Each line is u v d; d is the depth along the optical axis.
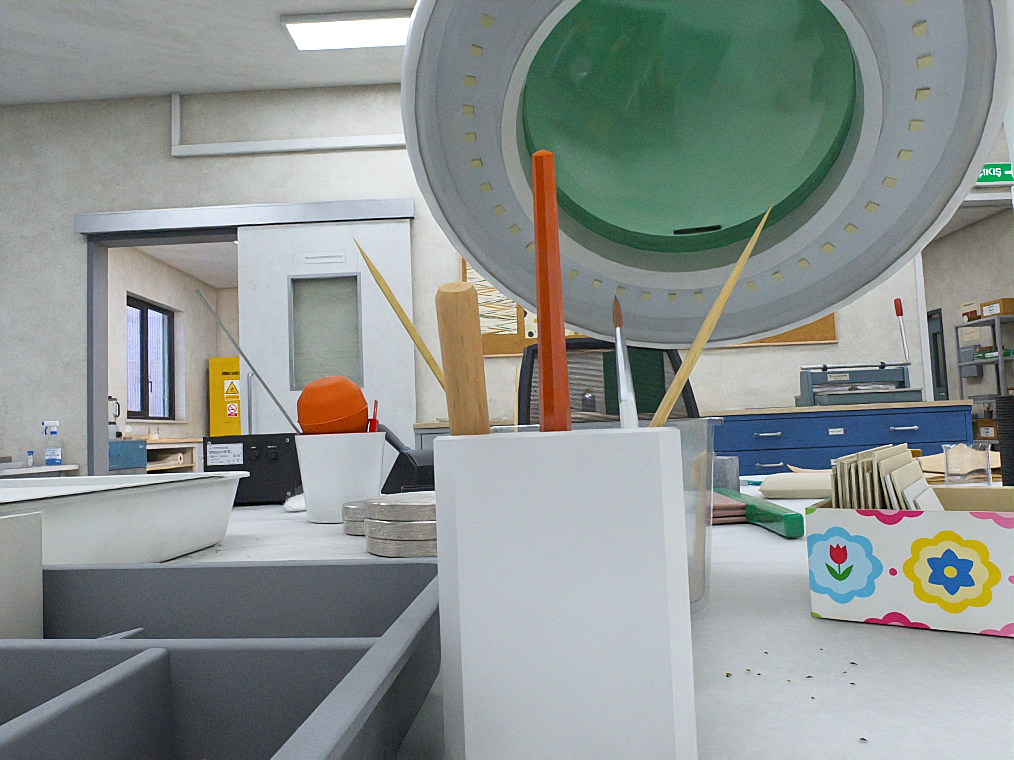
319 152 4.403
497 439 0.178
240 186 4.394
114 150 4.419
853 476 0.344
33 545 0.291
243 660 0.194
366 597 0.291
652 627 0.172
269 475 1.074
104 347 4.452
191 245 7.858
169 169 4.406
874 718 0.228
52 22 3.599
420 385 4.300
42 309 4.355
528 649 0.174
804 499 0.859
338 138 4.366
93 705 0.164
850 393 3.500
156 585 0.300
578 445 0.176
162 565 0.303
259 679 0.193
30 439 4.302
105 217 4.293
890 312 4.300
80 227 4.291
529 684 0.173
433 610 0.211
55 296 4.360
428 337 4.319
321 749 0.117
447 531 0.180
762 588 0.415
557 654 0.173
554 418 0.179
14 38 3.720
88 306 4.345
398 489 1.107
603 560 0.174
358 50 4.028
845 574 0.339
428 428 3.372
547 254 0.163
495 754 0.173
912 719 0.226
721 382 4.282
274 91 4.433
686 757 0.172
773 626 0.338
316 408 0.807
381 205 4.280
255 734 0.191
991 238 7.934
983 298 8.119
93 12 3.537
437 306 0.171
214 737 0.192
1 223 4.395
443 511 0.181
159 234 4.371
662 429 0.177
